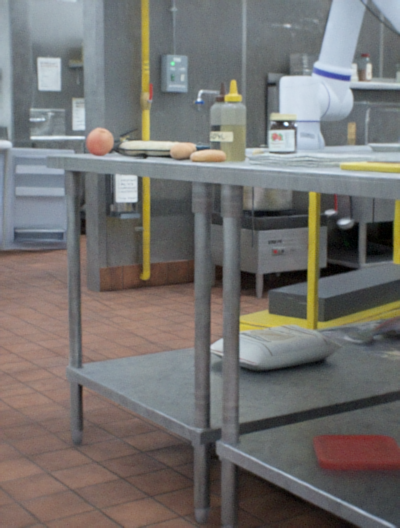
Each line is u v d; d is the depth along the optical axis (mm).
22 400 3449
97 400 3453
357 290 3947
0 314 5030
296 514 2435
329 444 2190
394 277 4271
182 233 5997
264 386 2729
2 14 8070
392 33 6779
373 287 4050
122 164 2465
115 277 5763
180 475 2709
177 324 4789
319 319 3778
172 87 5739
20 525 2362
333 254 6060
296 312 3846
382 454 2122
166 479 2678
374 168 1819
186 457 2858
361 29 6611
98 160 2577
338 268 6706
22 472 2728
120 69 5612
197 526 2361
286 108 3681
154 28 5703
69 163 2731
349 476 2022
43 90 9021
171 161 2328
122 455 2874
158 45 5733
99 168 2576
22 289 5805
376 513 1826
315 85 3664
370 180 1695
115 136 5649
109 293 5675
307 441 2249
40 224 7599
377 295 4084
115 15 5549
